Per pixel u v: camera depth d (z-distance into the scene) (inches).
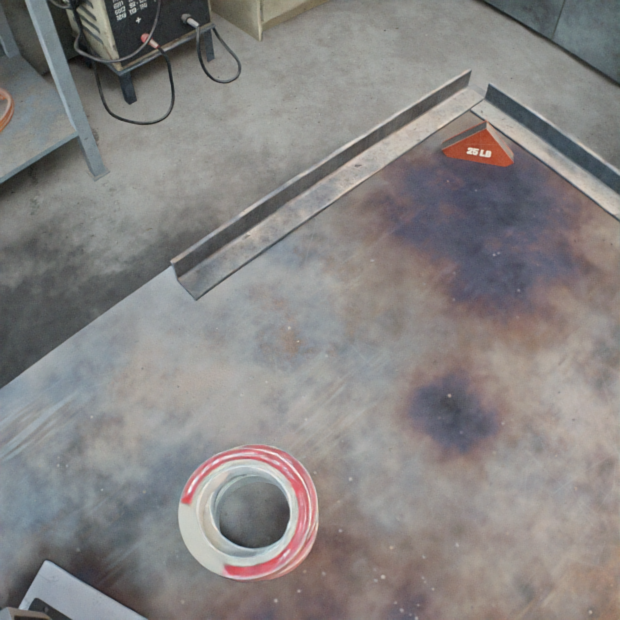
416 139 31.03
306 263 27.24
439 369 24.60
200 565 20.69
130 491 22.04
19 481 22.11
